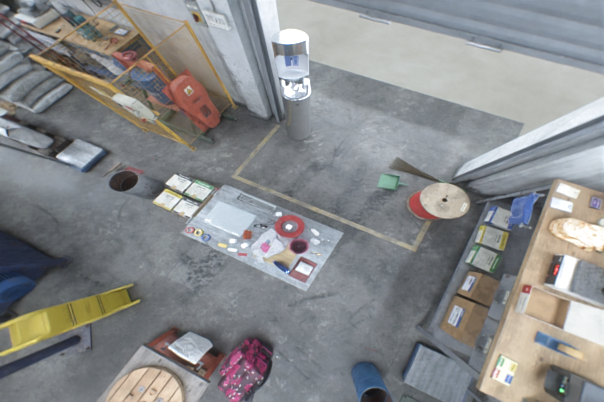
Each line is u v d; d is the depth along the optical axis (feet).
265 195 8.344
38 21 7.465
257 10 4.908
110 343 6.848
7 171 8.939
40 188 8.655
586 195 5.226
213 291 7.275
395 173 8.521
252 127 9.372
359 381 5.785
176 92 6.565
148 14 6.532
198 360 5.691
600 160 4.660
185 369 5.458
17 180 8.794
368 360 6.550
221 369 5.693
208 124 8.541
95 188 8.601
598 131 4.405
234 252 5.101
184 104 7.057
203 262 7.587
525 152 5.410
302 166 8.711
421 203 7.030
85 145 8.848
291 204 8.204
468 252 6.884
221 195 5.573
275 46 5.484
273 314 7.011
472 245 6.951
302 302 7.106
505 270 6.688
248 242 5.169
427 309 6.958
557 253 4.812
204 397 6.347
